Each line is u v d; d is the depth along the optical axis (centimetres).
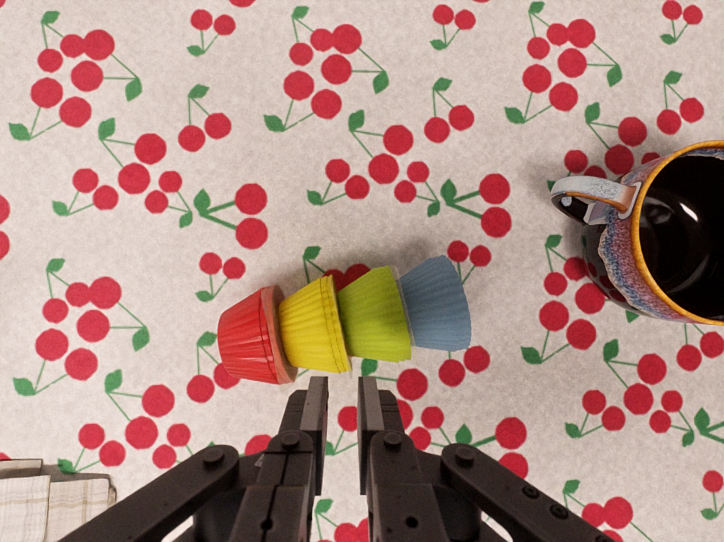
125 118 26.2
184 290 25.9
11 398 25.2
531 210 27.2
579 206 24.2
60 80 26.2
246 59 26.8
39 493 23.9
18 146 25.9
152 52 26.5
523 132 27.4
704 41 28.3
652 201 25.9
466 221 26.9
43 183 25.8
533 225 27.1
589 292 27.1
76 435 25.2
